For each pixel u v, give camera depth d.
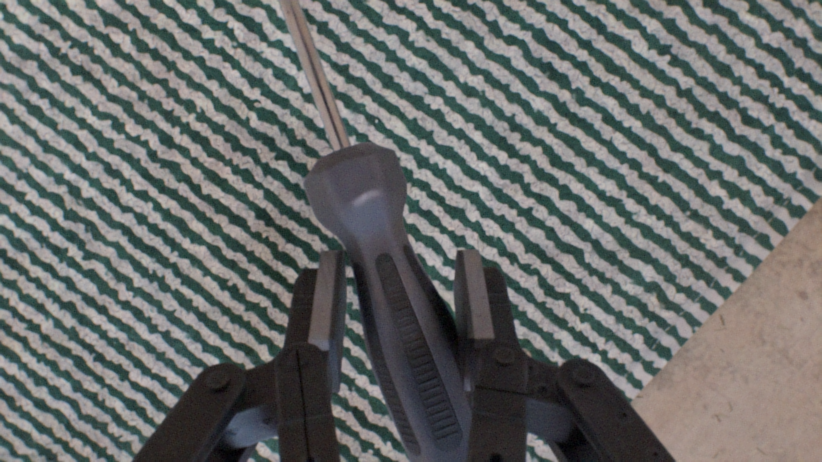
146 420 0.267
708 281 0.250
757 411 0.257
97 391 0.268
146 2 0.254
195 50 0.255
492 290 0.175
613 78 0.246
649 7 0.243
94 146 0.260
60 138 0.260
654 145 0.247
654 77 0.245
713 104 0.245
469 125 0.251
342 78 0.252
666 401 0.259
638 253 0.251
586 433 0.138
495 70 0.248
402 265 0.177
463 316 0.168
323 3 0.250
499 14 0.247
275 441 0.265
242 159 0.257
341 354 0.175
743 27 0.242
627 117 0.247
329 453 0.124
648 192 0.249
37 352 0.268
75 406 0.269
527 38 0.247
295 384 0.143
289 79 0.253
